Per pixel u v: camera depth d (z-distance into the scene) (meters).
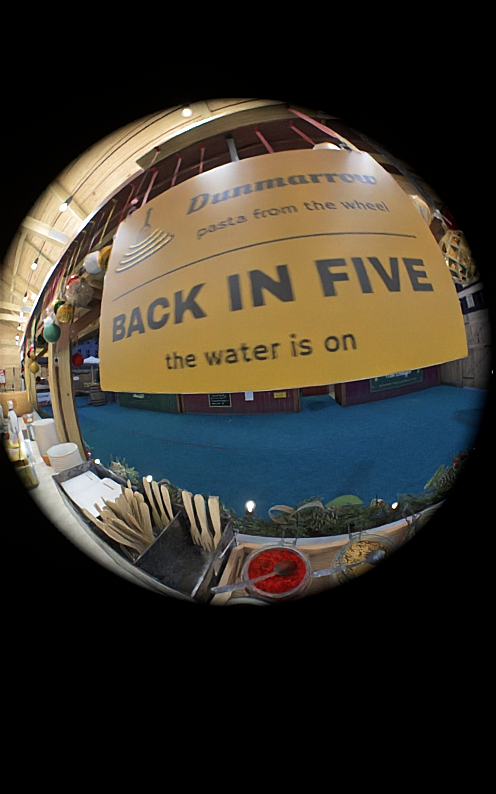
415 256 0.069
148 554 0.108
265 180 0.106
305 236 0.095
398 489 0.751
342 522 0.216
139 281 0.139
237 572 0.123
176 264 0.125
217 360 0.110
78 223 0.538
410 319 0.073
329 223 0.090
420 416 1.720
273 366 0.099
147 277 0.136
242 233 0.109
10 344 1.304
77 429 0.526
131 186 0.269
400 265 0.074
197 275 0.118
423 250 0.065
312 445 2.111
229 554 0.152
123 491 0.191
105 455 1.883
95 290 0.676
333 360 0.089
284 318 0.098
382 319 0.080
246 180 0.112
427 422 1.459
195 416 4.342
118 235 0.167
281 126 0.152
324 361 0.090
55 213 0.426
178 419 4.101
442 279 0.060
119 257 0.157
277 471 1.654
